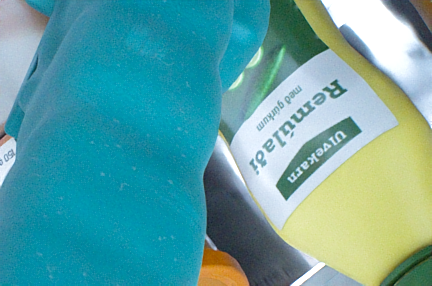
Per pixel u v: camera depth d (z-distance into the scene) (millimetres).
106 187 77
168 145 87
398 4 421
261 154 339
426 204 304
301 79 333
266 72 344
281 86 338
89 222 74
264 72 344
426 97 403
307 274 418
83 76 88
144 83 90
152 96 90
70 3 114
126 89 89
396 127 310
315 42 337
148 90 90
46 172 76
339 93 322
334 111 320
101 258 72
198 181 85
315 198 321
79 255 71
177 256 76
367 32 427
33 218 72
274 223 337
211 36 104
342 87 322
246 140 346
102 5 98
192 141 89
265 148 338
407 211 304
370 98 317
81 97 86
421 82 406
